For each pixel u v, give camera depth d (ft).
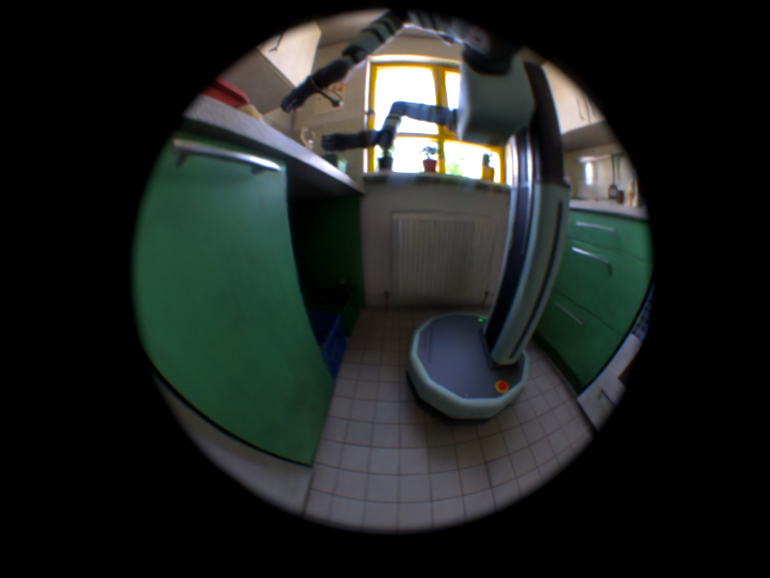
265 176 0.636
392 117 1.373
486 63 0.356
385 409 1.644
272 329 0.767
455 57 1.537
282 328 0.865
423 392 1.371
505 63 0.298
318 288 3.698
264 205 0.682
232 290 0.504
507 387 1.106
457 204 3.152
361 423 1.431
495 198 3.021
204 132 0.192
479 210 3.161
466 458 0.892
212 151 0.220
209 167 0.287
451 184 3.000
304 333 1.131
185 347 0.223
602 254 0.954
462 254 3.226
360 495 0.560
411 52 1.584
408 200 3.183
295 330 1.012
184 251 0.259
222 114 0.201
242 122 0.312
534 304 1.048
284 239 0.908
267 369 0.654
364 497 0.542
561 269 1.766
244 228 0.564
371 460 0.975
